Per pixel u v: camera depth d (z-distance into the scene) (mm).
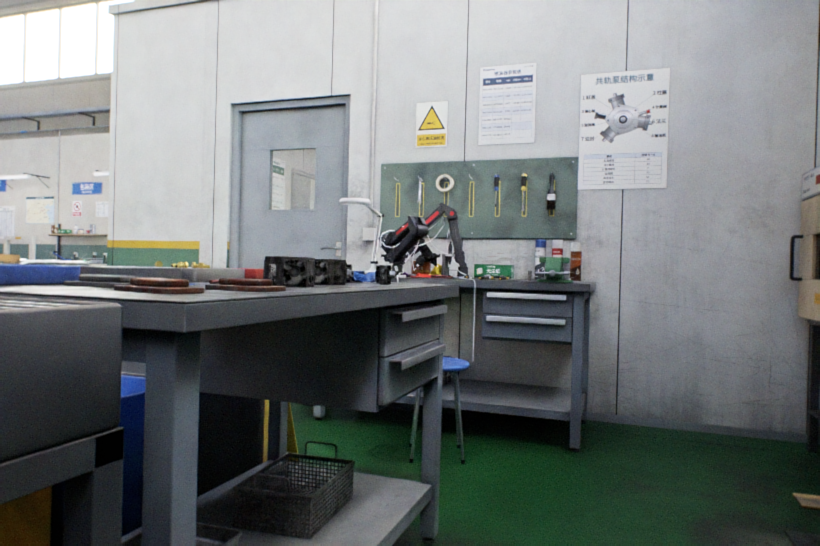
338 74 4140
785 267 3233
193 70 4552
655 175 3449
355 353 1483
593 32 3572
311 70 4211
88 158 11747
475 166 3793
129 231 4754
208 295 865
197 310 749
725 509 2254
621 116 3512
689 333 3391
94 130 11698
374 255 4043
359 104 4085
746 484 2534
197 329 750
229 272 1599
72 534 615
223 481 1953
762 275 3270
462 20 3844
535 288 2950
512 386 3560
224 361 1613
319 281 1496
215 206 4479
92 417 603
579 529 2043
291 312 963
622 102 3511
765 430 3262
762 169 3272
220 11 4471
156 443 779
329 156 4249
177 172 4598
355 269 4090
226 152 4448
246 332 1590
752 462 2839
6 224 12492
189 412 798
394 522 1606
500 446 2988
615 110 3524
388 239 3346
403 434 3157
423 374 1749
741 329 3303
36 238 12208
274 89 4311
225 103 4453
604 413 3543
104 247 11601
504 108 3745
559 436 3201
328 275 1496
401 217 3960
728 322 3325
